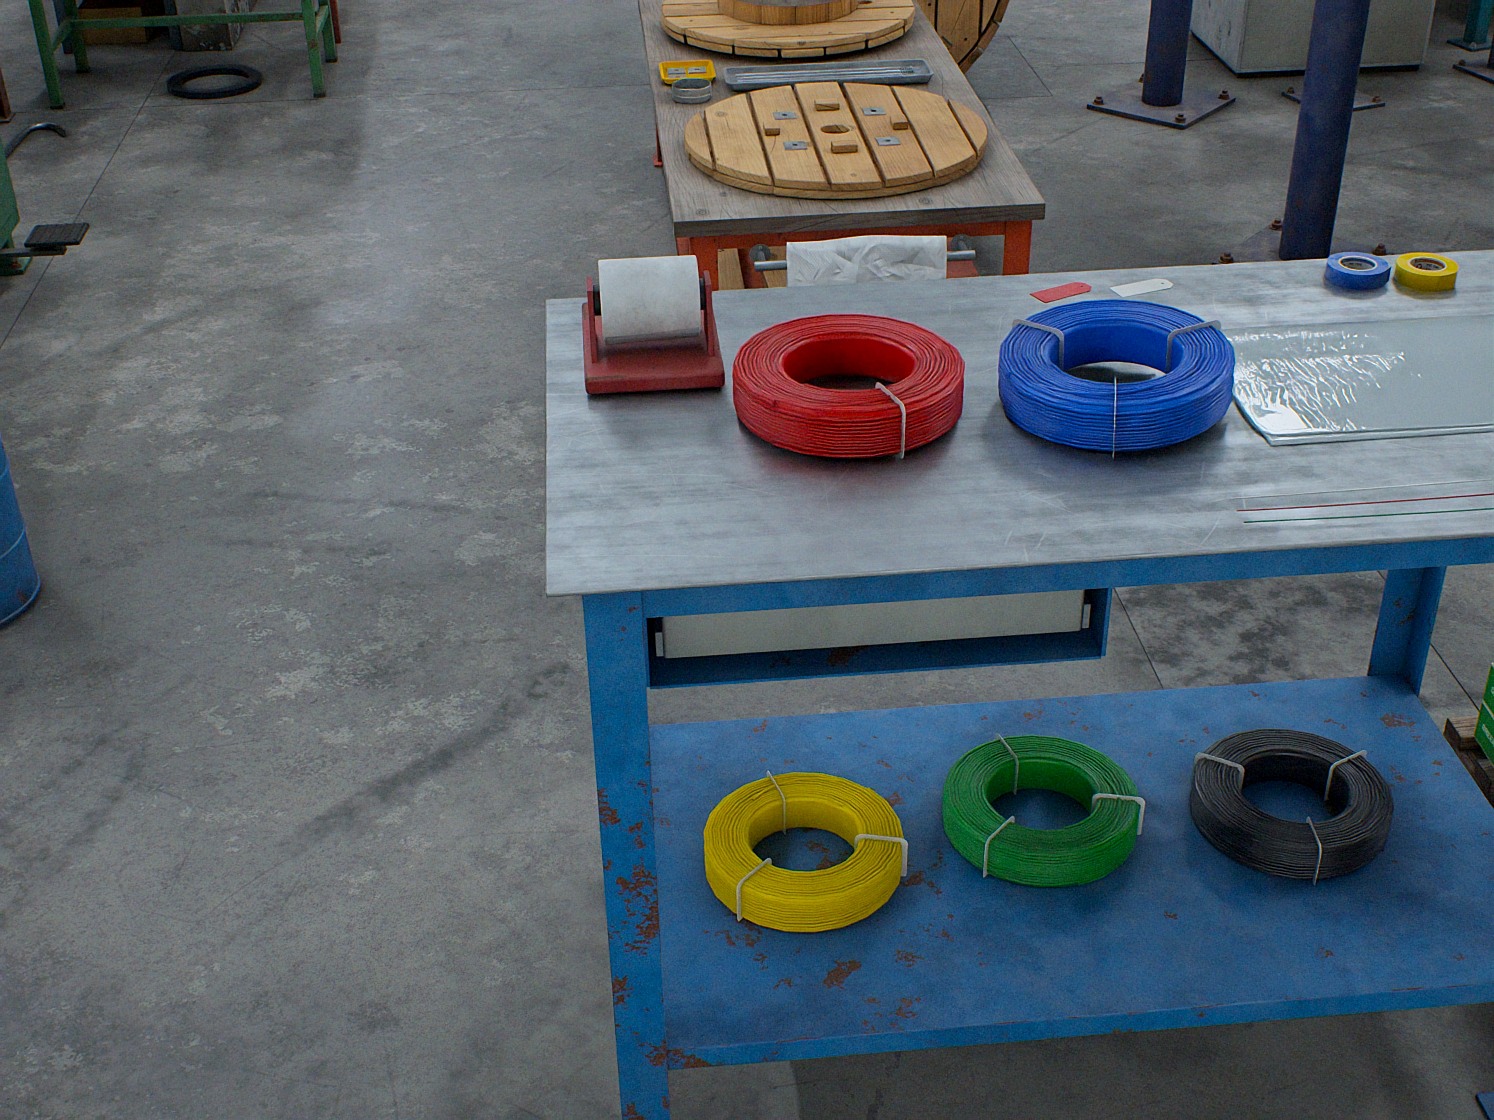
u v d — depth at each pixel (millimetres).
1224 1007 1889
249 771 2641
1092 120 5002
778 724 2303
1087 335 1821
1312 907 2007
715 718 2730
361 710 2762
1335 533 1582
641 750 1638
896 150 3488
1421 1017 2202
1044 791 2183
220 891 2425
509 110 5155
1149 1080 2125
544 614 2976
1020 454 1711
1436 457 1693
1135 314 1822
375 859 2474
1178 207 4447
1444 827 2116
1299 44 5246
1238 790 2101
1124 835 2046
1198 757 2158
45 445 3499
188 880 2445
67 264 4256
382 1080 2144
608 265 1819
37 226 4121
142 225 4456
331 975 2291
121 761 2665
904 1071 2143
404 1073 2153
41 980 2291
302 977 2288
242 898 2413
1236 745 2173
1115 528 1595
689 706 2757
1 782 2628
